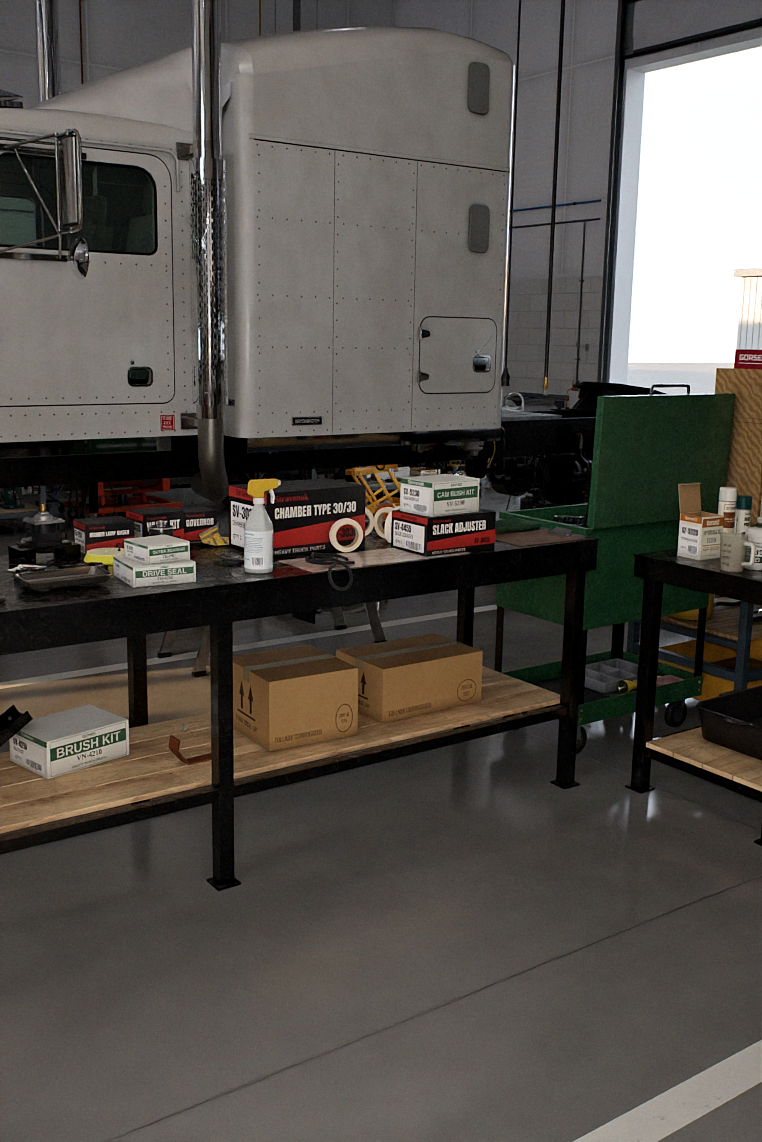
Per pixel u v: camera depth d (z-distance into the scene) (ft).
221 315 19.913
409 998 9.694
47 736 11.489
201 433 20.343
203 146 19.326
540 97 44.400
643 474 14.762
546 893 11.576
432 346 22.854
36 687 17.998
